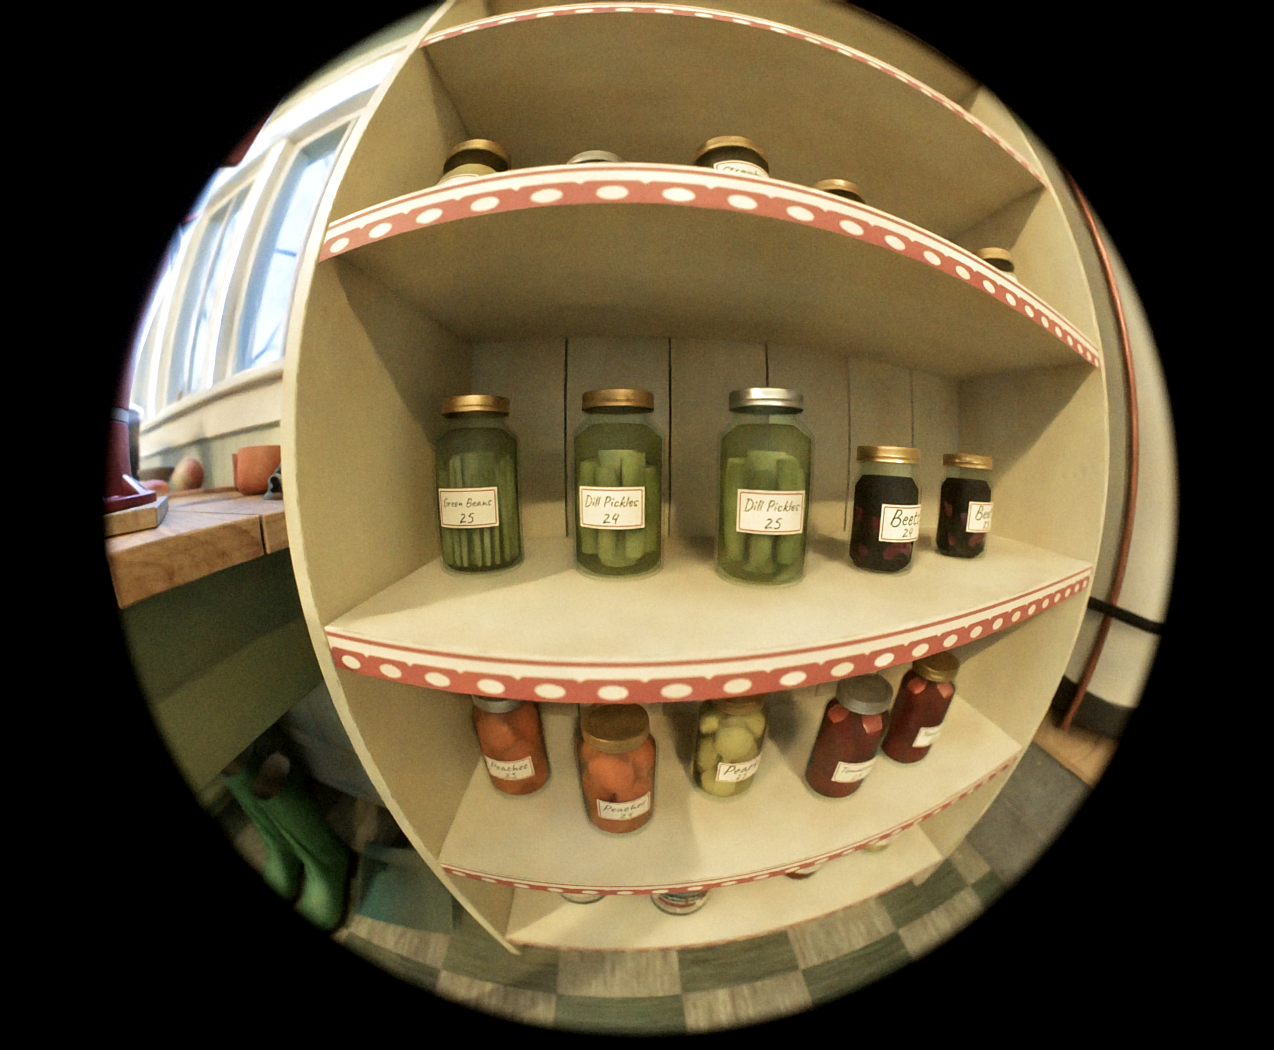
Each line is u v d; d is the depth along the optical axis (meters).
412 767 0.252
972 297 0.209
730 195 0.161
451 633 0.207
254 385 0.441
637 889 0.237
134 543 0.064
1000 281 0.172
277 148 0.352
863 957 0.200
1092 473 0.227
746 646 0.202
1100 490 0.214
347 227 0.149
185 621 0.110
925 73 0.178
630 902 0.377
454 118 0.242
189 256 0.396
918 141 0.226
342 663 0.188
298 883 0.217
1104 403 0.193
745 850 0.271
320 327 0.172
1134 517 0.207
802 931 0.316
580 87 0.238
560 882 0.232
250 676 0.167
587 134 0.326
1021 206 0.222
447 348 0.381
